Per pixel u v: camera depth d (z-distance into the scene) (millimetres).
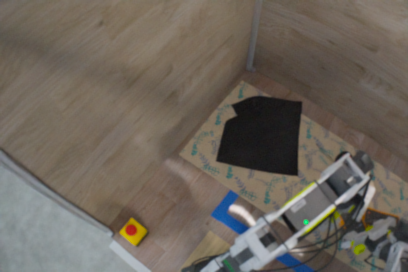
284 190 1035
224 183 1054
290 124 1168
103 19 480
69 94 513
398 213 965
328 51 965
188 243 951
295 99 1232
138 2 528
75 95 529
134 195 1034
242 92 1251
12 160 454
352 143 1123
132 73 647
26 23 351
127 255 933
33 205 1769
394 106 925
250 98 1233
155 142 948
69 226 1706
